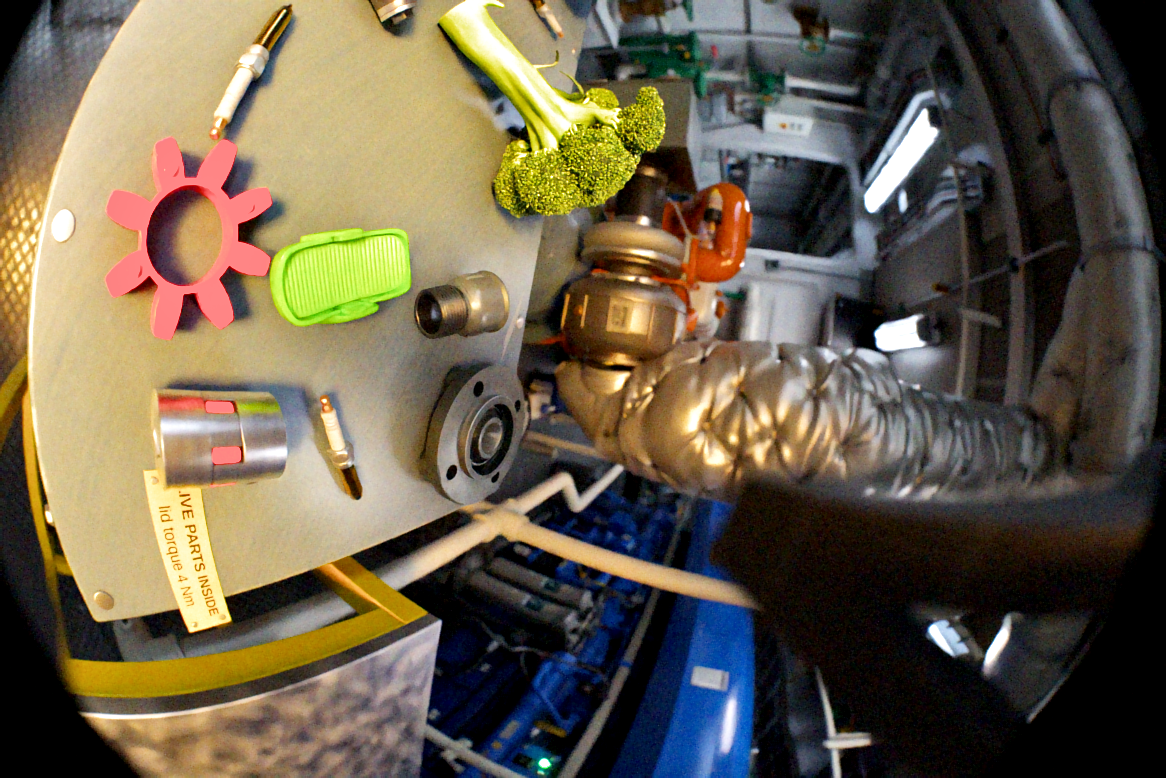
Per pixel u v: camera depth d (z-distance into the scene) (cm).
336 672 15.6
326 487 18.4
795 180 414.0
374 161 18.6
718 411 68.8
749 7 184.5
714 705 75.9
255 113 11.4
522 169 24.1
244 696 8.7
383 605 26.1
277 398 15.4
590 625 145.4
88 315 6.0
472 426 25.7
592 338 80.9
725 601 51.4
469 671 109.0
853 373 61.7
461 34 19.2
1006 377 74.5
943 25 79.7
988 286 91.2
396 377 23.2
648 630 163.1
